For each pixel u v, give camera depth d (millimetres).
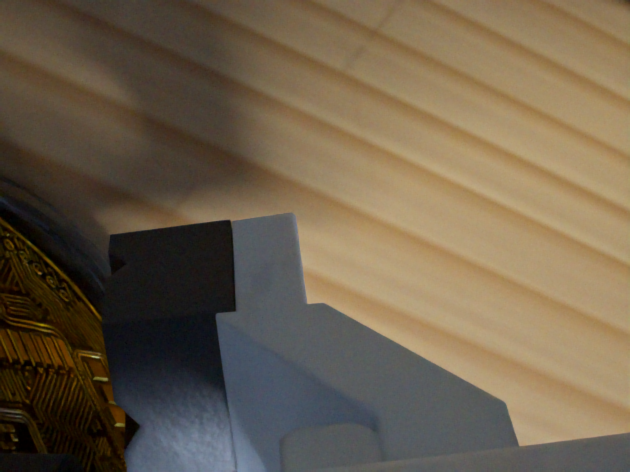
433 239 144
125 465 125
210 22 136
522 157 143
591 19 140
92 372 130
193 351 110
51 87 135
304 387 100
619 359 149
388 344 101
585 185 144
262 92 138
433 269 144
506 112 141
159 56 136
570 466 74
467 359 147
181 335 109
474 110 141
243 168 140
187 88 137
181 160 139
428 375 97
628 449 75
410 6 138
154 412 112
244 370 107
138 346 109
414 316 145
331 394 97
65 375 127
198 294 111
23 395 120
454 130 141
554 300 147
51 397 123
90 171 138
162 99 137
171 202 140
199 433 113
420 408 93
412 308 145
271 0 136
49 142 137
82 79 136
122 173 138
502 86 141
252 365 105
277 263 114
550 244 145
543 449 77
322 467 88
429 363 98
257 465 110
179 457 114
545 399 149
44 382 124
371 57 139
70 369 128
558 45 141
